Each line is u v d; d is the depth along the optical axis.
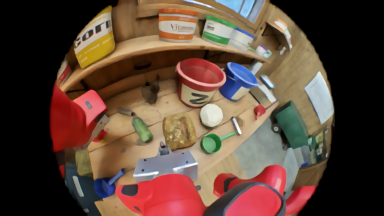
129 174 0.281
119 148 0.318
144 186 0.093
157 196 0.077
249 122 0.539
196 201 0.080
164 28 0.201
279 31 0.290
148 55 0.371
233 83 0.468
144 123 0.369
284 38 0.346
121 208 0.192
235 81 0.438
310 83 0.793
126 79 0.397
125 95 0.446
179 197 0.078
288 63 1.153
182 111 0.471
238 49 0.411
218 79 0.424
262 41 0.571
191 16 0.173
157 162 0.164
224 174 0.470
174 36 0.228
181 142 0.328
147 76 0.465
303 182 0.826
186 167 0.154
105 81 0.332
